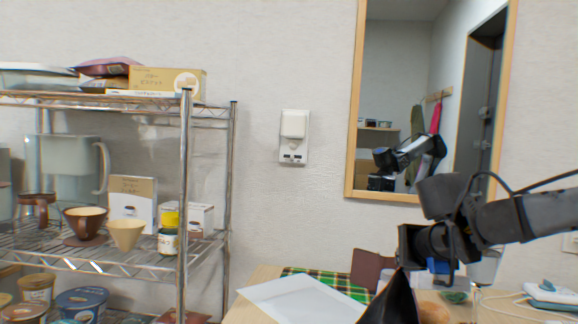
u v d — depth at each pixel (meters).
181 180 0.752
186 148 0.746
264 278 1.014
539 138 0.985
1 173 1.149
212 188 1.133
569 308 0.902
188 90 0.733
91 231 0.879
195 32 1.093
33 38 1.171
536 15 0.957
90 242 0.879
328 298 0.906
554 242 1.005
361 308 0.864
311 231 1.101
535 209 0.463
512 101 0.986
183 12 1.092
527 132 0.988
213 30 1.084
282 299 0.886
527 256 1.019
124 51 1.131
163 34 1.108
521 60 0.973
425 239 0.604
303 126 1.025
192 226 1.000
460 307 0.907
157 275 1.189
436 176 0.568
